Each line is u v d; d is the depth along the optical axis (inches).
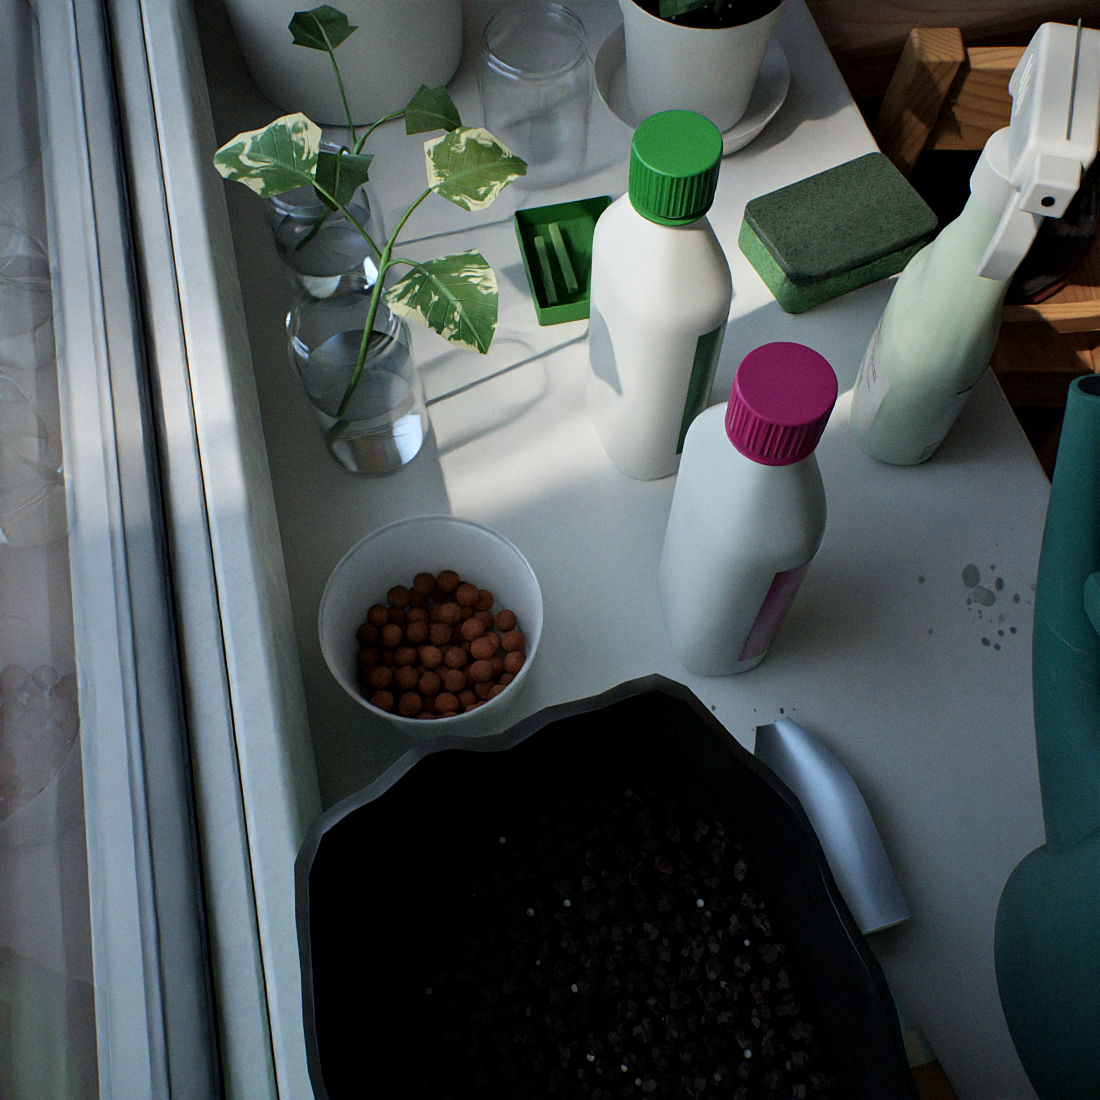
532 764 13.70
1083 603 16.64
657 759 14.15
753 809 13.26
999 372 42.10
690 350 19.04
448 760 12.77
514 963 14.09
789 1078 13.71
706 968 14.13
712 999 13.89
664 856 14.67
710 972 13.97
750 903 14.37
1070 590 16.62
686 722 12.94
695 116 16.77
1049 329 39.19
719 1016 13.95
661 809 15.24
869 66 36.69
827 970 13.07
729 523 16.13
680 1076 13.73
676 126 16.68
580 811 15.24
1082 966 15.70
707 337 18.87
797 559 16.53
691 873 14.79
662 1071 13.76
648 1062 13.80
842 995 12.73
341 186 19.93
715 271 18.00
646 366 19.34
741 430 14.98
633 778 14.92
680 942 14.41
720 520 16.24
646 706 13.01
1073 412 15.42
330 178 19.98
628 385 20.20
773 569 16.68
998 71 27.87
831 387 14.59
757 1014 13.83
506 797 14.70
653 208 16.95
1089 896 15.79
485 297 17.26
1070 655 16.97
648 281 17.92
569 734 13.02
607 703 12.88
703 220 17.54
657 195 16.71
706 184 16.62
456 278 17.37
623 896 14.46
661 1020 14.01
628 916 14.56
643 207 17.10
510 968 14.29
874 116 46.33
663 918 14.55
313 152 18.64
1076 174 15.09
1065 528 16.26
